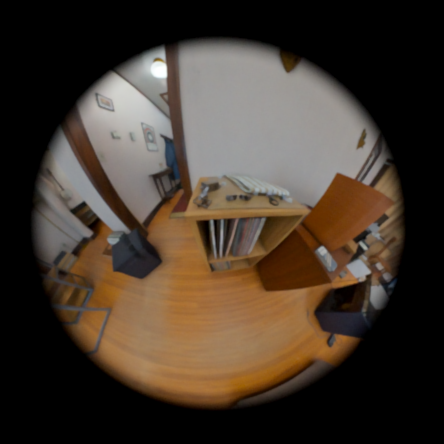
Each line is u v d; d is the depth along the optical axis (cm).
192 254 85.9
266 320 37.6
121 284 47.8
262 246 48.6
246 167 46.2
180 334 30.8
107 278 46.0
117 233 64.4
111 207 47.3
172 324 35.5
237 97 16.2
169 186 202.2
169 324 35.1
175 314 42.0
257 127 27.6
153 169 124.5
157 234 104.9
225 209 18.1
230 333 33.5
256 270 72.0
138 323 28.4
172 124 23.1
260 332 31.4
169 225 119.3
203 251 30.9
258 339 27.5
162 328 31.4
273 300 48.8
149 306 41.9
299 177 49.7
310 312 31.0
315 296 39.6
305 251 25.6
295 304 41.1
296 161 40.1
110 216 55.1
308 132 22.8
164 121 110.9
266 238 45.5
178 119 21.8
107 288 38.6
